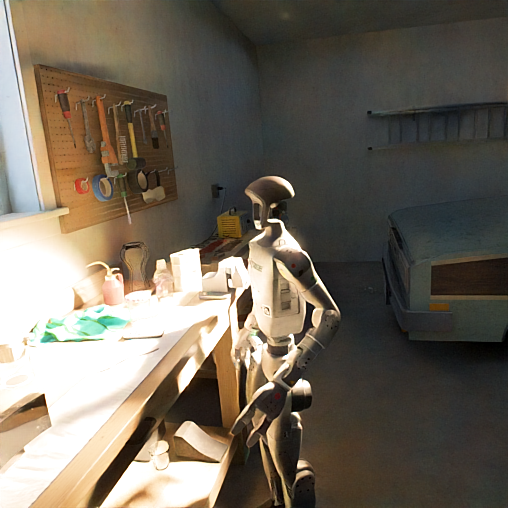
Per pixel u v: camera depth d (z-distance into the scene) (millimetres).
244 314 3359
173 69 2606
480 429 2033
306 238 5243
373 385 2492
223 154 3570
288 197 1230
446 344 2918
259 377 1455
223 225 3020
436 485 1720
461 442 1957
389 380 2531
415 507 1623
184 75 2775
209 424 2240
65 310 1565
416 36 4446
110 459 820
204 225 3102
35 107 1443
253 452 2004
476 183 4670
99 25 1843
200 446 1708
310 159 5001
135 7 2153
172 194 2514
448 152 4656
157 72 2393
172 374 1106
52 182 1548
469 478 1741
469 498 1641
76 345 1288
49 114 1500
